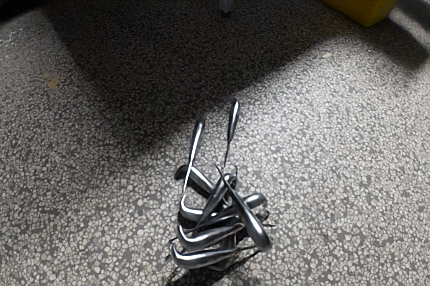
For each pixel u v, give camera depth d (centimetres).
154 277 33.0
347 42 67.7
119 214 37.9
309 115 50.7
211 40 64.8
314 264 34.4
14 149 43.9
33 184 40.0
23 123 47.5
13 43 64.9
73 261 33.4
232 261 34.6
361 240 36.4
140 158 43.7
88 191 39.8
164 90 53.6
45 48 62.6
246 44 64.3
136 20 70.3
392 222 38.0
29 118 48.3
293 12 76.0
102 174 41.7
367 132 48.8
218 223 37.7
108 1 78.0
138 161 43.4
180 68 57.9
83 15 72.7
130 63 58.6
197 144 43.0
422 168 44.1
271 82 56.1
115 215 37.8
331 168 43.7
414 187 41.7
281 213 38.8
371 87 56.8
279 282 33.0
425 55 68.1
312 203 39.9
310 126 49.1
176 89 53.9
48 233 35.5
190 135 46.9
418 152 46.3
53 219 36.8
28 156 43.1
